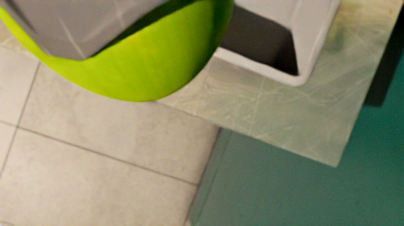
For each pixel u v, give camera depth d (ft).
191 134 4.139
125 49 0.333
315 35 0.961
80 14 0.265
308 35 1.001
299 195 2.052
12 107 3.820
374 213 1.464
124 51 0.335
